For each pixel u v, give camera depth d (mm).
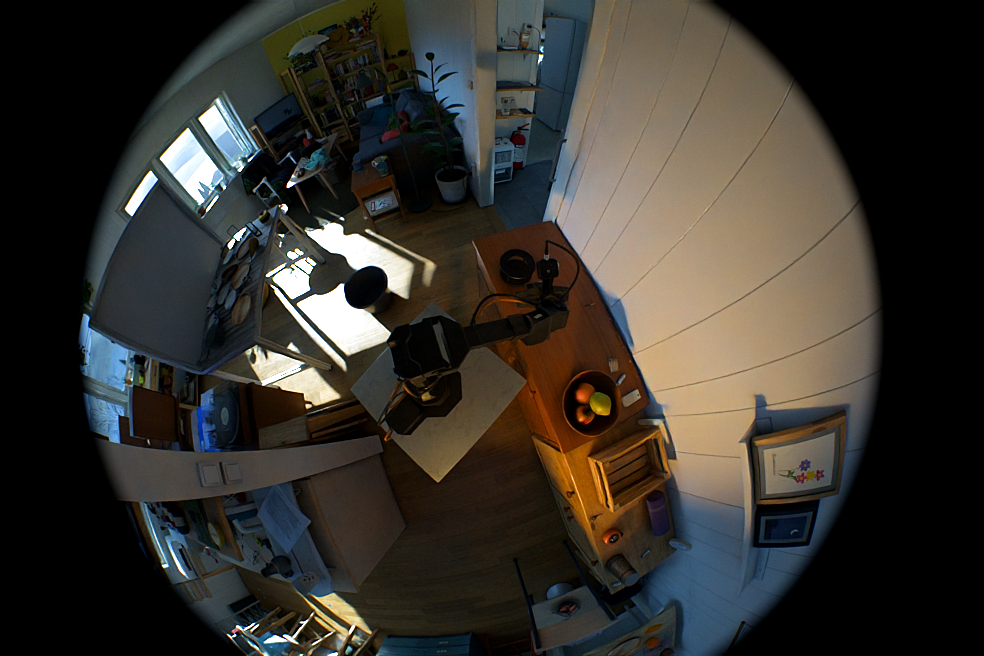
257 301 884
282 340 1622
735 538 238
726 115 139
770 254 195
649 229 503
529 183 2152
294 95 1507
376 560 720
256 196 2089
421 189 2147
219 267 1002
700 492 452
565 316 493
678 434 574
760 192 165
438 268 1797
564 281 855
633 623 588
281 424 793
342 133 2687
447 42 887
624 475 657
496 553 1110
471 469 1320
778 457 168
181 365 577
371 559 696
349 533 690
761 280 233
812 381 122
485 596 970
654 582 637
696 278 409
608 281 774
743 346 310
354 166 1448
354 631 664
